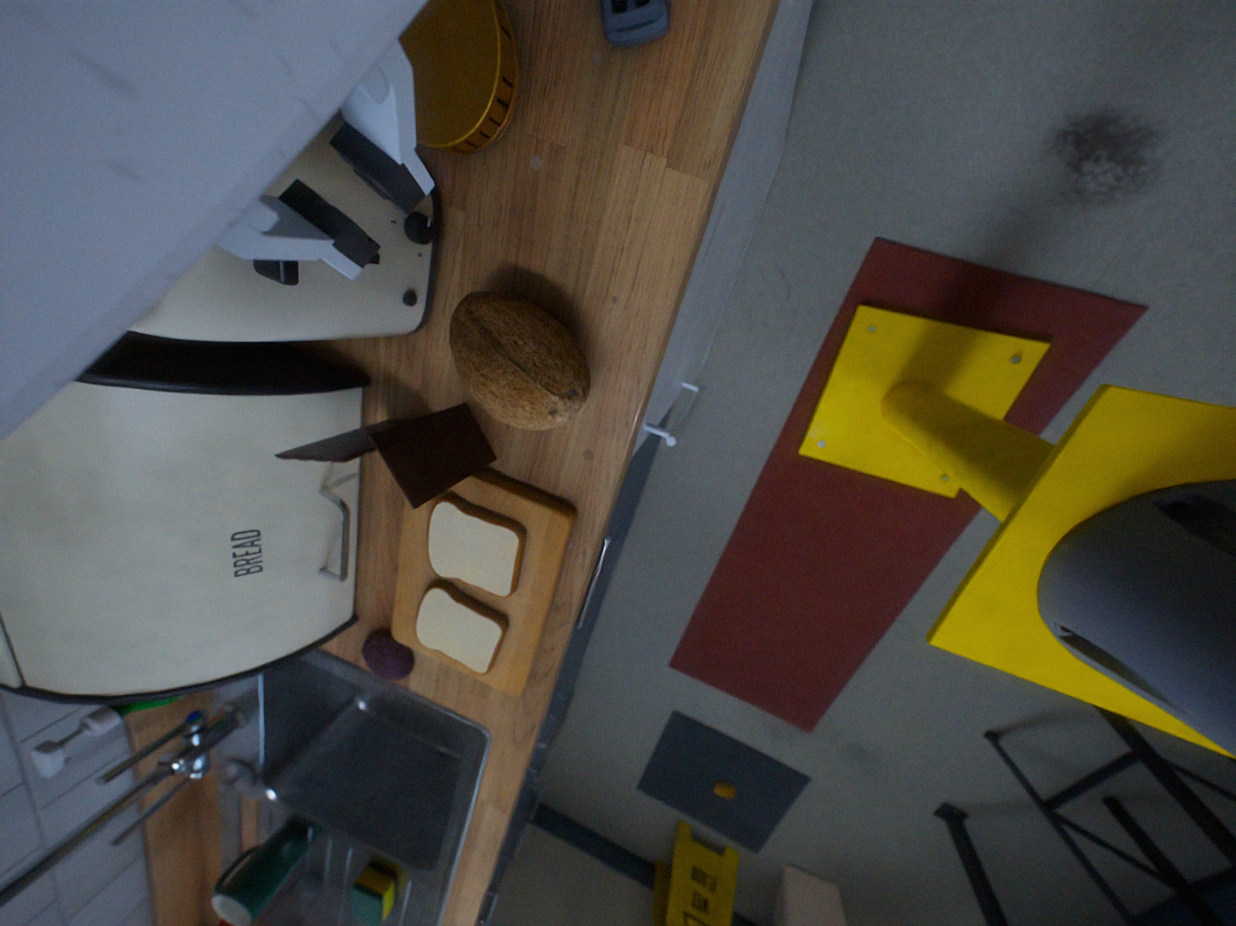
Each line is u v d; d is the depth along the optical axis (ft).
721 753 5.883
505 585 1.558
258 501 1.413
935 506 4.065
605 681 6.002
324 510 1.594
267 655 1.711
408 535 1.650
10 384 0.269
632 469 2.768
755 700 5.421
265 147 0.286
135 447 1.201
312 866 2.989
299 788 2.839
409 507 1.599
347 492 1.650
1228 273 3.127
